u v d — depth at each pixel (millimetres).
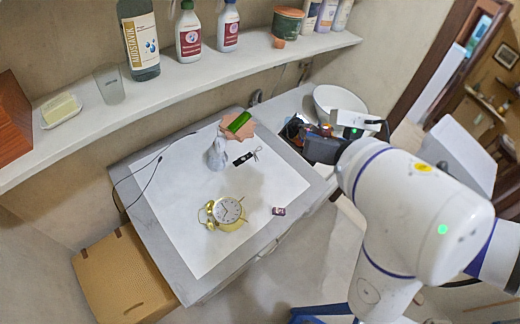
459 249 121
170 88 505
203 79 540
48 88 467
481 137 2323
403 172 191
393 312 216
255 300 1287
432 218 140
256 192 799
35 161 334
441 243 125
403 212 169
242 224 696
